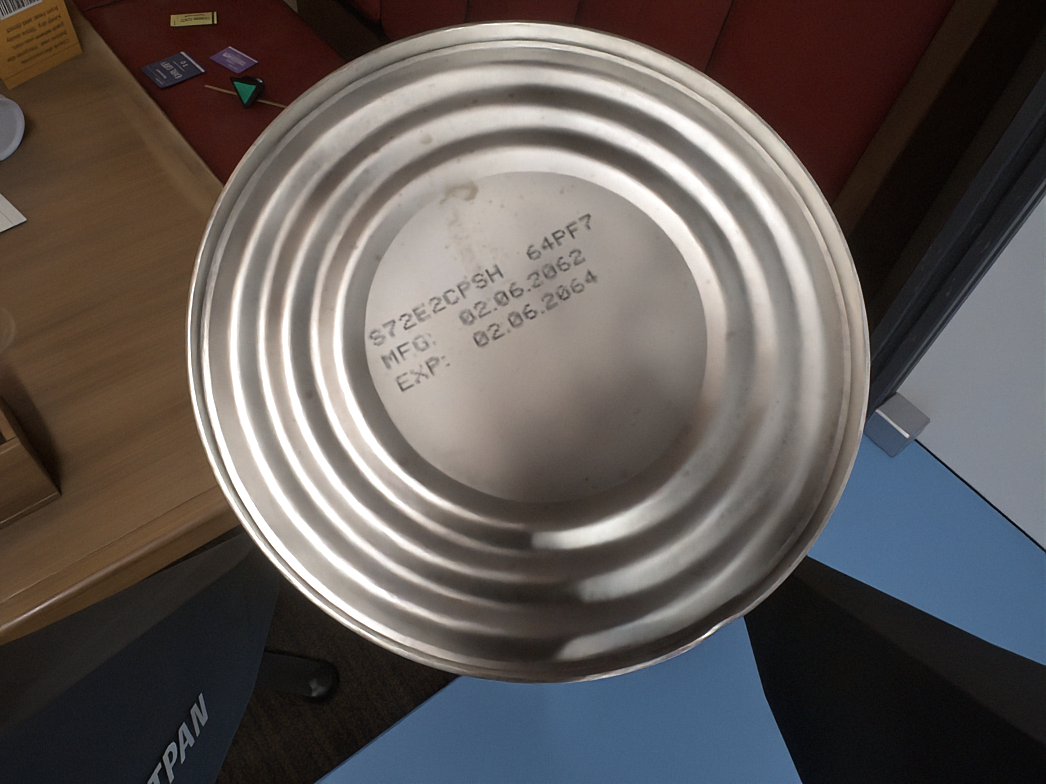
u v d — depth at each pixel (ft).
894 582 1.670
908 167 2.382
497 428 0.294
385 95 0.315
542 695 1.478
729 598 0.291
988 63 2.209
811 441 0.304
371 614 0.275
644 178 0.320
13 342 1.833
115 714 0.234
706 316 0.313
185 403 1.779
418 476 0.286
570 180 0.318
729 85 2.610
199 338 0.288
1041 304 1.496
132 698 0.242
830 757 0.292
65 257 1.994
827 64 2.322
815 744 0.302
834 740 0.289
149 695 0.252
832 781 0.291
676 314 0.311
